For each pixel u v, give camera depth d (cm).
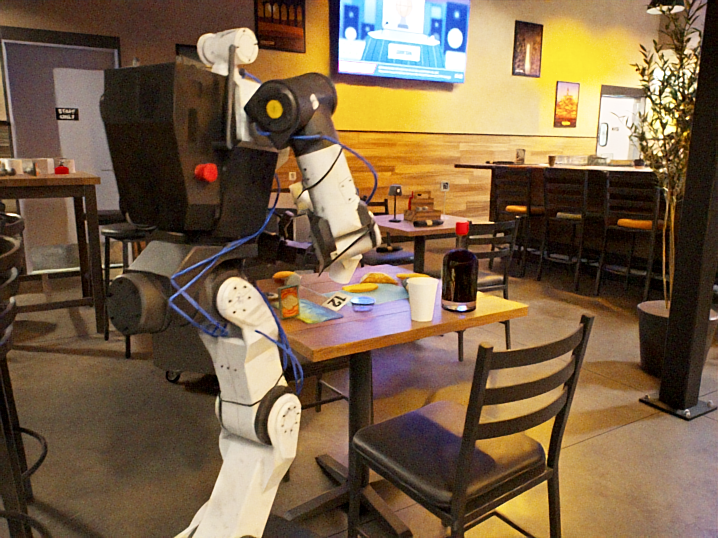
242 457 135.1
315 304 175.6
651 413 270.3
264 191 114.7
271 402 131.2
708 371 322.6
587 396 288.5
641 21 934.9
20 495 158.2
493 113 808.3
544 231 533.1
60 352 344.6
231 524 129.1
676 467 224.2
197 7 582.5
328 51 664.0
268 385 132.3
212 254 111.0
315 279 210.5
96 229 366.9
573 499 203.1
